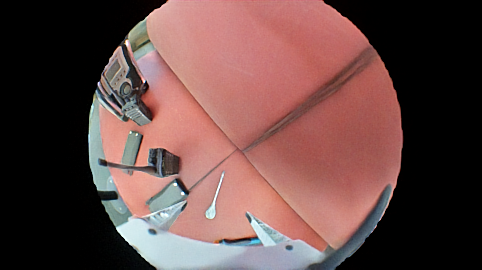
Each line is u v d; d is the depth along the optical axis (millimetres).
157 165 180
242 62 72
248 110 110
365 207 53
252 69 71
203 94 172
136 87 254
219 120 196
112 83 142
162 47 180
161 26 112
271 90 73
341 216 89
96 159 419
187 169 290
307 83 52
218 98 140
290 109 75
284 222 309
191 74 156
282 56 50
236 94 106
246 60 68
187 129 319
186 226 242
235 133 179
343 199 75
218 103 151
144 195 233
